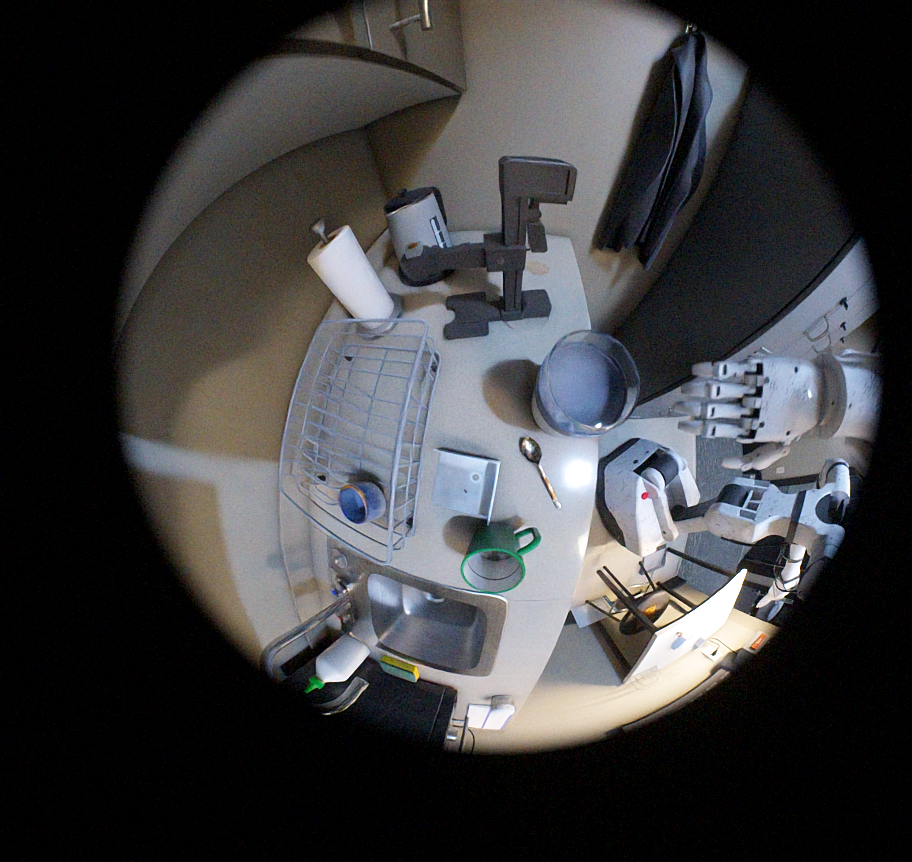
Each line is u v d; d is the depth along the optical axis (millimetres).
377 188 370
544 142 276
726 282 245
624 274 633
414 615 194
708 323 341
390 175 360
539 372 202
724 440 908
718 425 96
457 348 380
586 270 668
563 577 188
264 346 181
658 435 1060
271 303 184
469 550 169
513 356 369
